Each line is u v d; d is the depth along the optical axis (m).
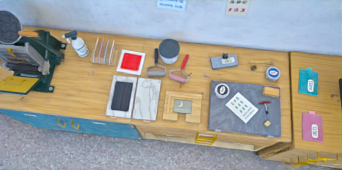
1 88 1.466
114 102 1.597
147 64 1.696
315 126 1.528
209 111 1.567
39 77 1.606
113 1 1.450
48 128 2.203
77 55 1.721
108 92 1.633
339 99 1.588
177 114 1.560
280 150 1.772
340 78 1.491
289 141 1.530
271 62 1.689
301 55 1.689
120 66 1.682
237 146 2.158
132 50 1.731
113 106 1.589
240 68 1.683
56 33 1.778
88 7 1.527
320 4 1.284
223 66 1.665
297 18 1.401
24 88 1.480
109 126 1.796
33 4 1.564
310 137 1.505
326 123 1.538
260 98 1.582
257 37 1.608
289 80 1.654
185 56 1.690
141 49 1.733
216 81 1.621
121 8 1.499
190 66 1.690
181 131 1.690
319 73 1.646
